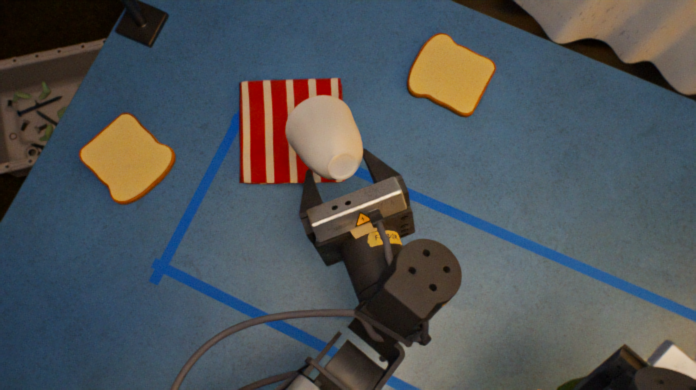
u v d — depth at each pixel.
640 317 0.969
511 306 0.970
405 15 1.067
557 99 1.039
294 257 0.981
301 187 1.004
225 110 1.028
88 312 0.960
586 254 0.988
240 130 1.010
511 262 0.984
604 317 0.968
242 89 1.024
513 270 0.981
